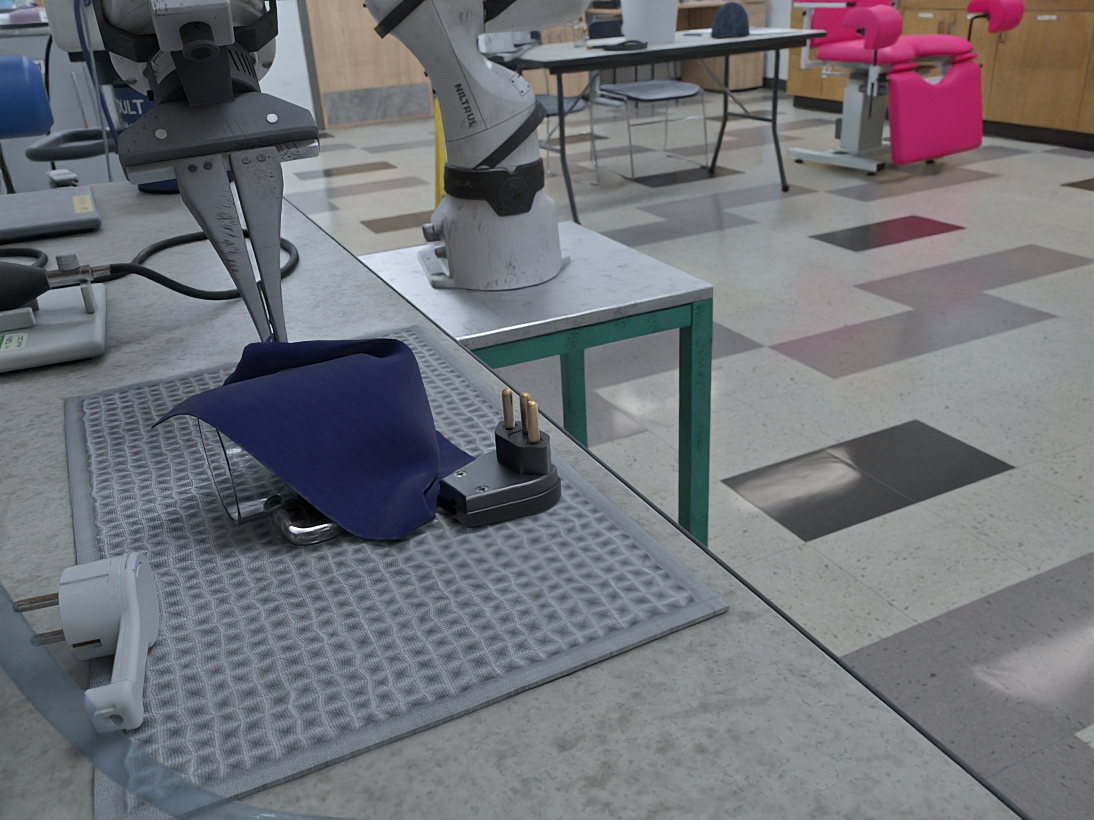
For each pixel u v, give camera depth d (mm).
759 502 2103
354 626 383
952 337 2921
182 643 379
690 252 3908
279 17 7099
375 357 473
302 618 390
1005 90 5620
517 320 1030
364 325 720
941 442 2313
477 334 997
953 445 2296
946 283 3384
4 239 999
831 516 2036
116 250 961
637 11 4271
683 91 5215
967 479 2148
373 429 450
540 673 352
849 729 323
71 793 316
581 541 430
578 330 1050
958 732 1465
